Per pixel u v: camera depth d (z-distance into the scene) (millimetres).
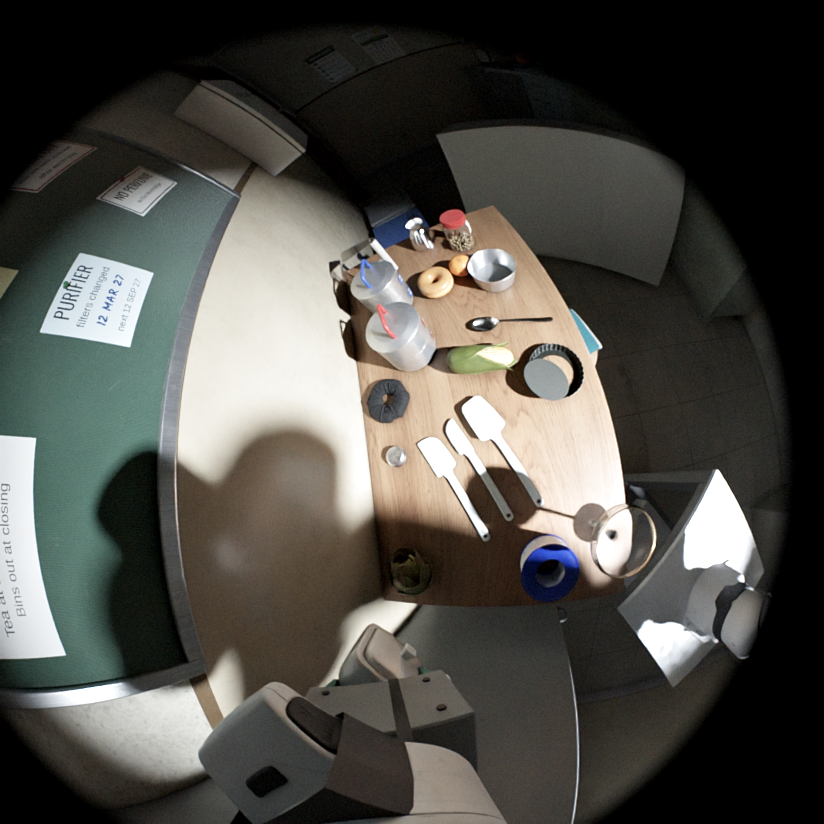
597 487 320
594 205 370
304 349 489
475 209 797
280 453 394
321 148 1075
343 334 638
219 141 266
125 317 185
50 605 84
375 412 588
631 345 646
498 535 428
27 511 89
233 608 268
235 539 298
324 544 438
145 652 149
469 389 483
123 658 126
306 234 574
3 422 70
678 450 501
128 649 135
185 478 258
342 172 1369
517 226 765
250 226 385
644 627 204
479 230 453
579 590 313
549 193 474
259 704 58
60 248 82
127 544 174
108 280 156
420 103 688
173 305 242
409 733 74
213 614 243
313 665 343
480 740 182
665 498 540
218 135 245
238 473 323
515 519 412
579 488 343
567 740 107
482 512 452
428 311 544
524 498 406
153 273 210
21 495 85
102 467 166
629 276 569
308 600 376
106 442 172
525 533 397
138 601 165
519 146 325
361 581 507
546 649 339
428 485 525
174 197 208
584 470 339
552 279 872
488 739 179
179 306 250
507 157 412
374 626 262
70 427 138
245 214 372
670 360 500
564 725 137
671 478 308
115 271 162
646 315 555
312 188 682
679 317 403
